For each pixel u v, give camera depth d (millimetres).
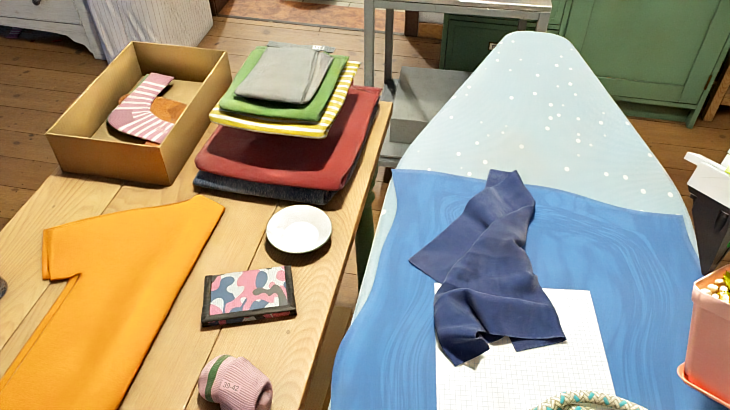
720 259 487
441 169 806
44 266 870
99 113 1107
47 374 742
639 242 710
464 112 899
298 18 2988
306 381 748
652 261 689
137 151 961
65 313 808
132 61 1194
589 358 599
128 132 1066
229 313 801
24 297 839
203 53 1171
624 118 891
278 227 917
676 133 2336
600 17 2135
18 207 2036
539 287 658
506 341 613
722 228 467
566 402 545
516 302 623
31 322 809
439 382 580
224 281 841
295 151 997
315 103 934
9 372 752
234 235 923
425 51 2775
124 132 1068
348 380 581
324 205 971
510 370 589
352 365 592
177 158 1012
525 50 1029
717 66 2166
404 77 2157
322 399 1312
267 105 939
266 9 3056
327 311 823
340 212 960
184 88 1204
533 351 604
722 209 463
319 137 916
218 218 940
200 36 2825
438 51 2775
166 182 998
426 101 2050
